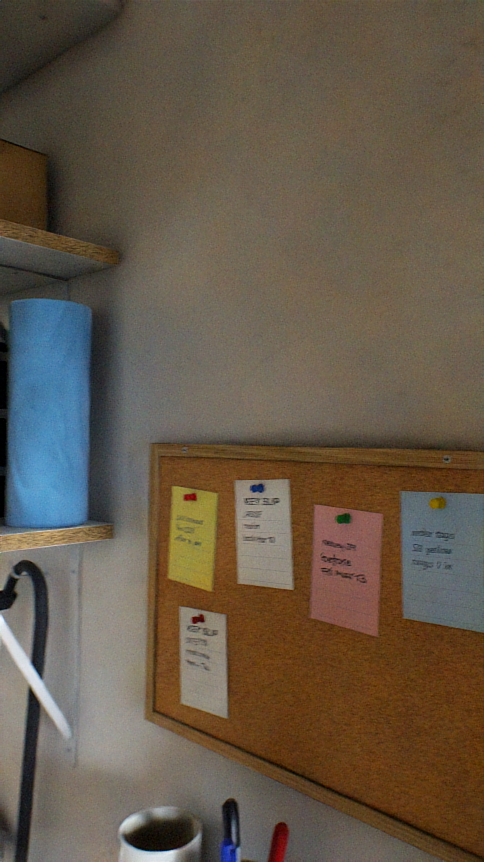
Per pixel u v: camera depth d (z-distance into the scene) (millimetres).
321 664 603
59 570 910
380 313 579
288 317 648
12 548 732
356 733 577
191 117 749
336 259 612
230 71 709
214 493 698
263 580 650
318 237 626
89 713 855
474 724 507
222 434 706
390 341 572
